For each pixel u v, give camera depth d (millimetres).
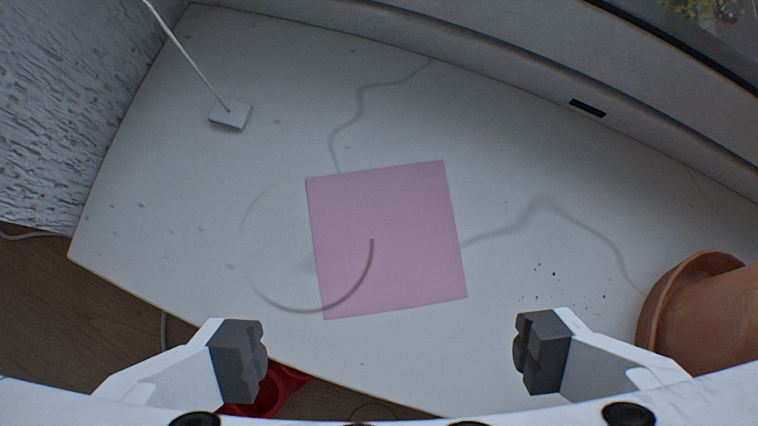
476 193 200
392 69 213
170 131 204
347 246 193
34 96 137
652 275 192
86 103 173
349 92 210
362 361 182
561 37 160
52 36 134
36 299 428
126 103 206
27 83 131
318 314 186
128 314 430
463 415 177
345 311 186
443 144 204
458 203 198
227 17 220
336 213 195
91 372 412
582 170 204
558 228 197
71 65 153
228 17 220
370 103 208
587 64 170
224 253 191
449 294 189
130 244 190
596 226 197
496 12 162
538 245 195
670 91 158
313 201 196
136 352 421
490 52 189
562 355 81
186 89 209
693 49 129
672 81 151
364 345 184
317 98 209
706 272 188
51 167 163
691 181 205
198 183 198
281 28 218
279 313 186
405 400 179
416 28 191
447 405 178
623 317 188
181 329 429
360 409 416
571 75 183
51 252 442
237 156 201
